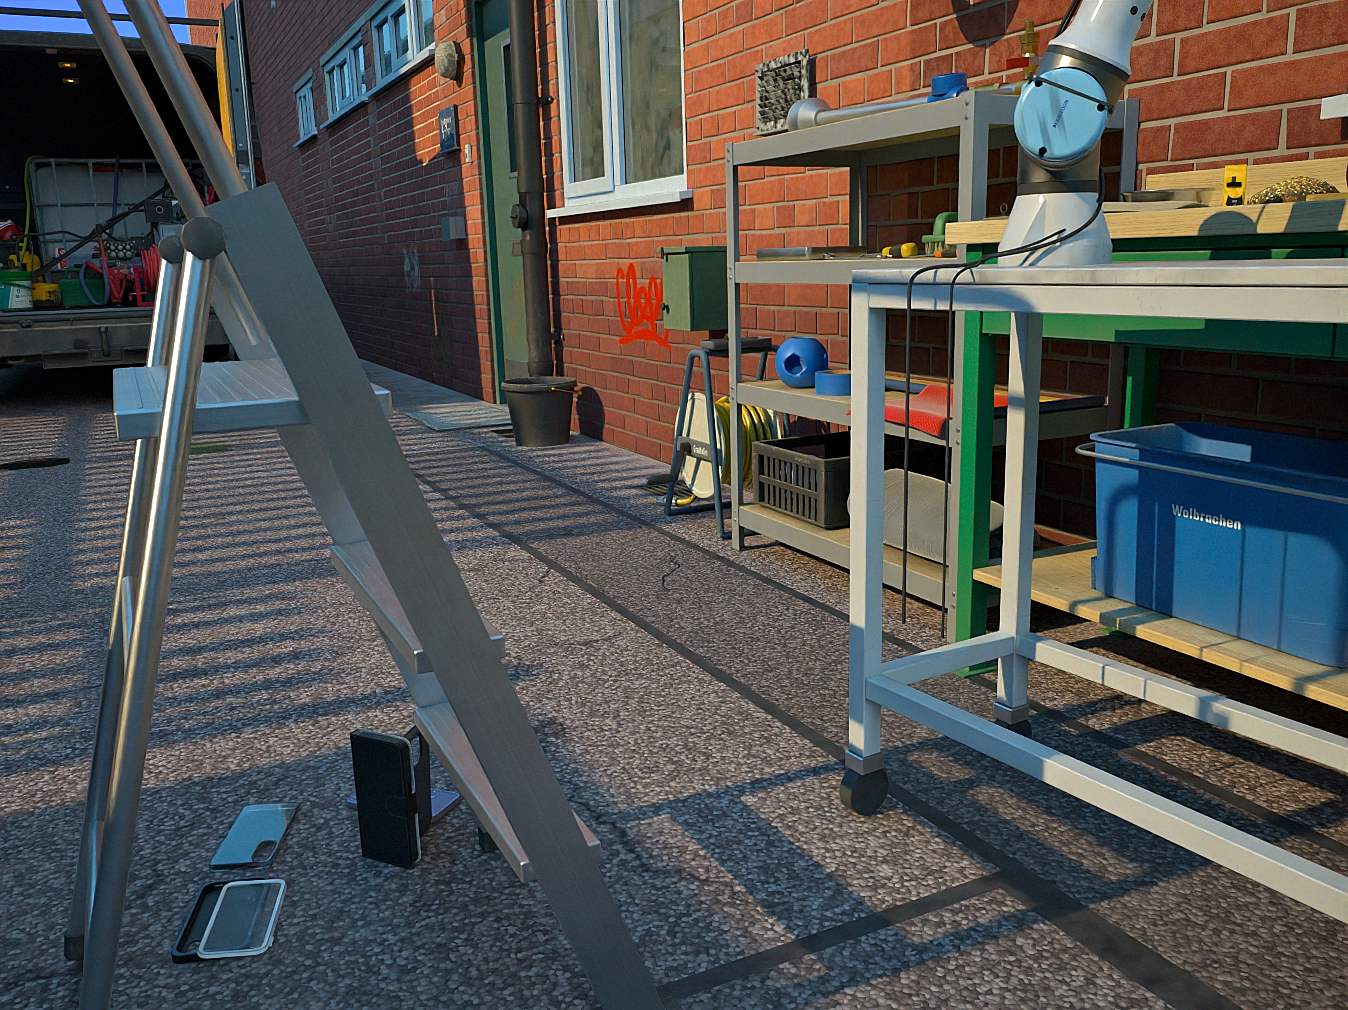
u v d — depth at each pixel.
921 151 2.676
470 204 6.027
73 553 3.110
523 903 1.351
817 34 3.009
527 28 4.708
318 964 1.245
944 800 1.573
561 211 4.703
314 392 0.844
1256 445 1.800
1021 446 1.569
